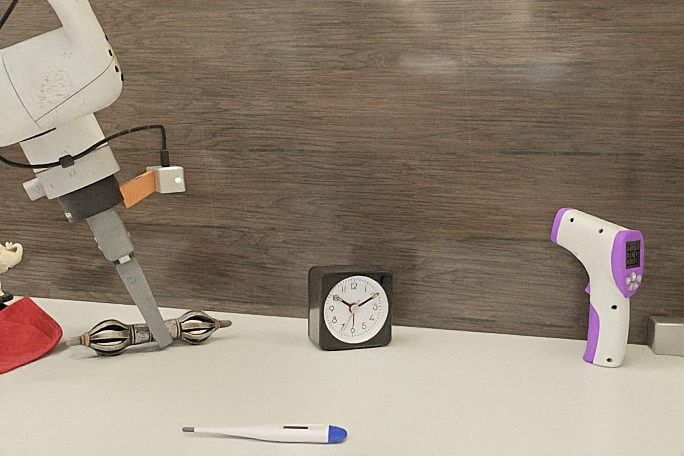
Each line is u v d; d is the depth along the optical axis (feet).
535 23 2.436
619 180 2.418
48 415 1.705
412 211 2.624
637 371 2.140
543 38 2.434
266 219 2.786
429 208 2.606
